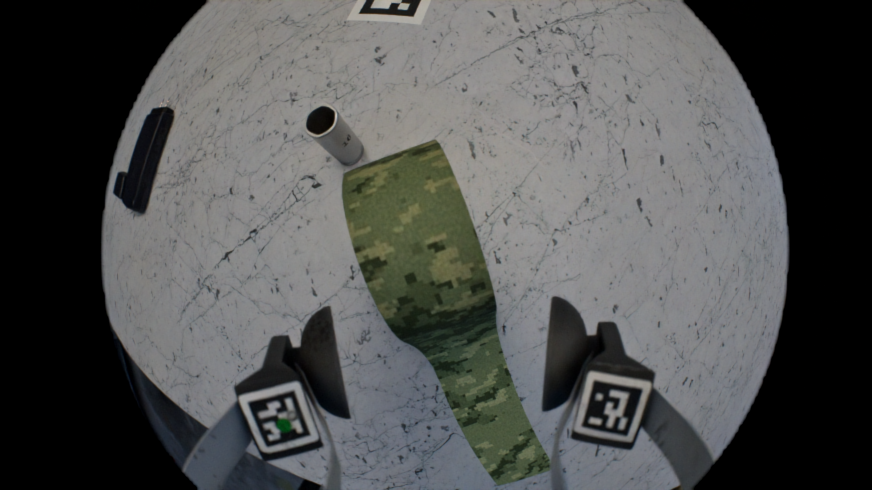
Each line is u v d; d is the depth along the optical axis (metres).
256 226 0.242
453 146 0.241
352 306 0.240
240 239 0.242
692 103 0.240
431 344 0.202
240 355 0.240
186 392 0.240
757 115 0.239
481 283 0.149
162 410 0.962
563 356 0.091
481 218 0.240
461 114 0.241
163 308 0.242
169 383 0.240
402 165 0.154
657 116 0.240
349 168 0.242
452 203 0.142
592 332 0.238
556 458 0.054
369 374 0.239
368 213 0.144
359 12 0.244
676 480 0.232
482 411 0.237
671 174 0.239
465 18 0.243
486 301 0.158
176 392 0.240
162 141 0.237
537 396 0.237
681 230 0.238
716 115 0.239
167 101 0.230
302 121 0.243
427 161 0.152
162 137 0.233
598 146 0.240
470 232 0.141
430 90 0.242
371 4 0.244
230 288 0.241
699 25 0.242
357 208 0.145
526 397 0.237
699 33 0.242
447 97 0.242
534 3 0.243
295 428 0.073
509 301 0.239
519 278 0.239
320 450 0.238
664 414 0.058
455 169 0.241
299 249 0.241
